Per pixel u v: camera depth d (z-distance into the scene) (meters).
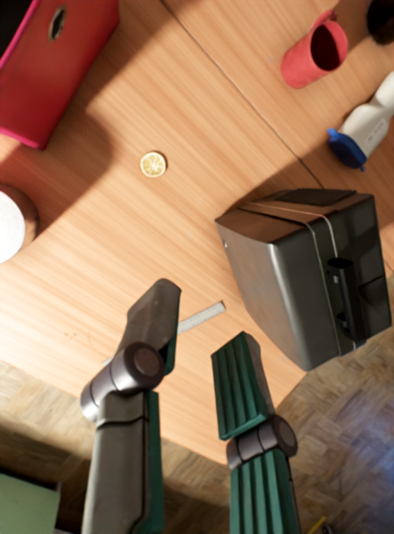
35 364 0.606
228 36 0.535
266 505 0.087
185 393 0.722
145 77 0.519
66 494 1.645
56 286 0.575
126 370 0.076
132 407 0.074
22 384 1.408
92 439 1.591
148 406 0.074
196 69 0.536
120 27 0.489
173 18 0.505
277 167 0.627
